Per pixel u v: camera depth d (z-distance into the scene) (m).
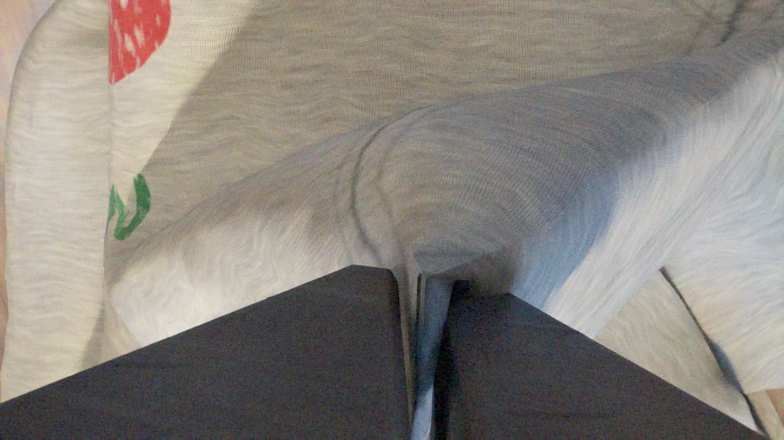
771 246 0.206
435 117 0.118
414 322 0.091
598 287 0.131
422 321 0.088
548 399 0.075
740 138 0.139
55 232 0.239
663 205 0.128
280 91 0.192
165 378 0.069
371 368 0.076
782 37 0.149
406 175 0.108
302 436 0.063
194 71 0.192
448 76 0.185
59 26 0.224
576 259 0.110
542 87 0.125
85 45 0.223
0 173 0.249
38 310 0.242
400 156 0.112
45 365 0.245
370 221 0.113
